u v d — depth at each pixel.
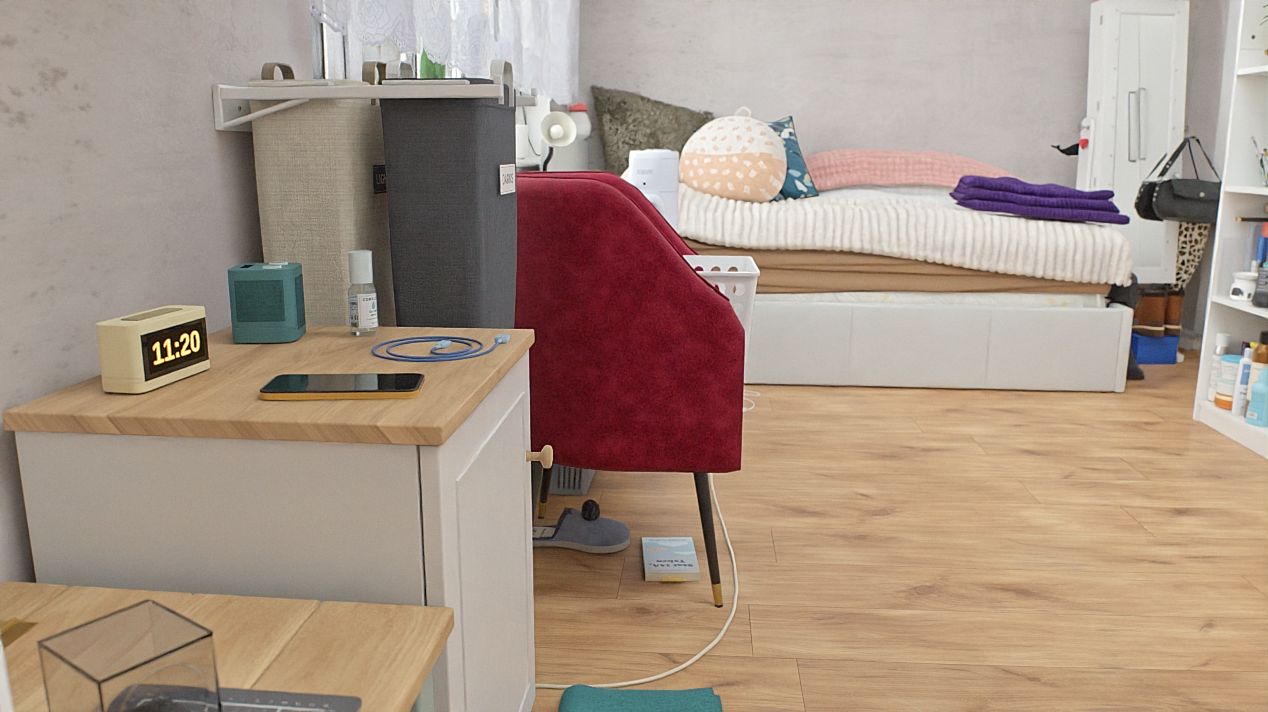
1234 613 1.760
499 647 1.085
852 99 4.256
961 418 3.083
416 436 0.807
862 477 2.523
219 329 1.261
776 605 1.810
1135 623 1.729
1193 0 4.047
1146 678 1.543
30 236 0.892
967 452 2.733
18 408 0.847
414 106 1.223
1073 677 1.551
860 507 2.310
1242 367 2.830
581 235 1.620
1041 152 4.234
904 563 1.994
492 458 1.031
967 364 3.420
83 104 0.964
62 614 0.777
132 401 0.875
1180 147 3.806
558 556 2.027
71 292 0.955
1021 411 3.167
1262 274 2.781
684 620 1.751
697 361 1.653
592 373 1.672
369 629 0.763
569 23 3.723
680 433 1.682
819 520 2.229
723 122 3.741
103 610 0.786
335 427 0.812
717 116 4.320
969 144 4.253
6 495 0.866
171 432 0.826
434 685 0.867
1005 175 3.930
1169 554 2.029
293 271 1.136
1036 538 2.120
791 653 1.635
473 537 0.950
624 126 4.155
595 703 1.449
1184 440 2.844
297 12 1.475
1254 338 2.990
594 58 4.311
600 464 1.705
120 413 0.834
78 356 0.969
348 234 1.273
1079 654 1.623
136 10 1.050
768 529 2.176
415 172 1.239
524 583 1.235
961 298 3.429
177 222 1.152
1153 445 2.796
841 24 4.193
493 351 1.101
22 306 0.883
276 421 0.816
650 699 1.457
